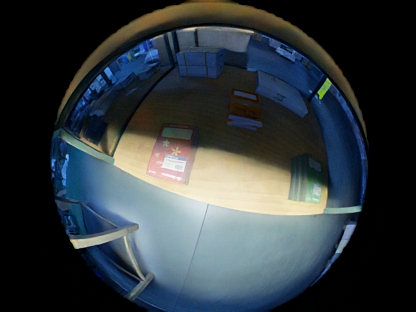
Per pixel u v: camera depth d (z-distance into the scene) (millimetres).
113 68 1438
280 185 431
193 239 520
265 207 406
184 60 510
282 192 420
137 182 620
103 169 649
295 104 497
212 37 512
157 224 543
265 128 518
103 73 495
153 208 573
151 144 501
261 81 529
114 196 583
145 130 529
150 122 544
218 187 438
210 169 460
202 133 510
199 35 489
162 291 284
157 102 594
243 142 494
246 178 446
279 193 420
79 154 735
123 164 473
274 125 526
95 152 305
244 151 481
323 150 482
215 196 428
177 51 589
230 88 616
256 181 441
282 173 447
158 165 364
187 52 433
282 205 402
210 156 476
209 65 522
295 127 529
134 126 544
